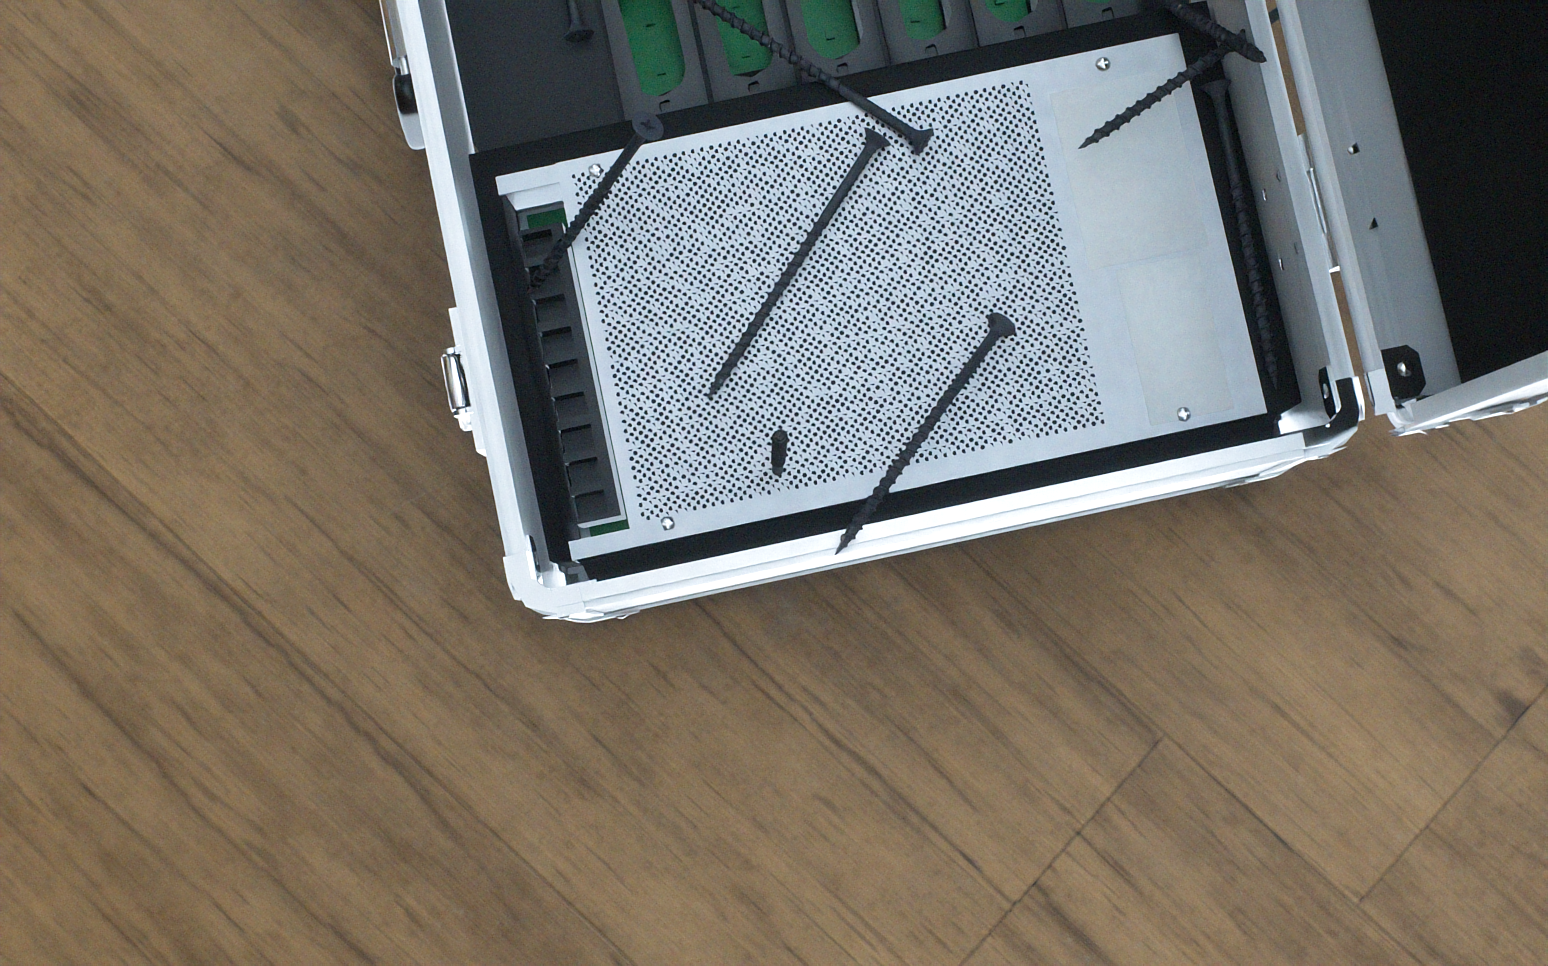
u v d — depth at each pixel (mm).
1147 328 643
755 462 640
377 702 697
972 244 646
